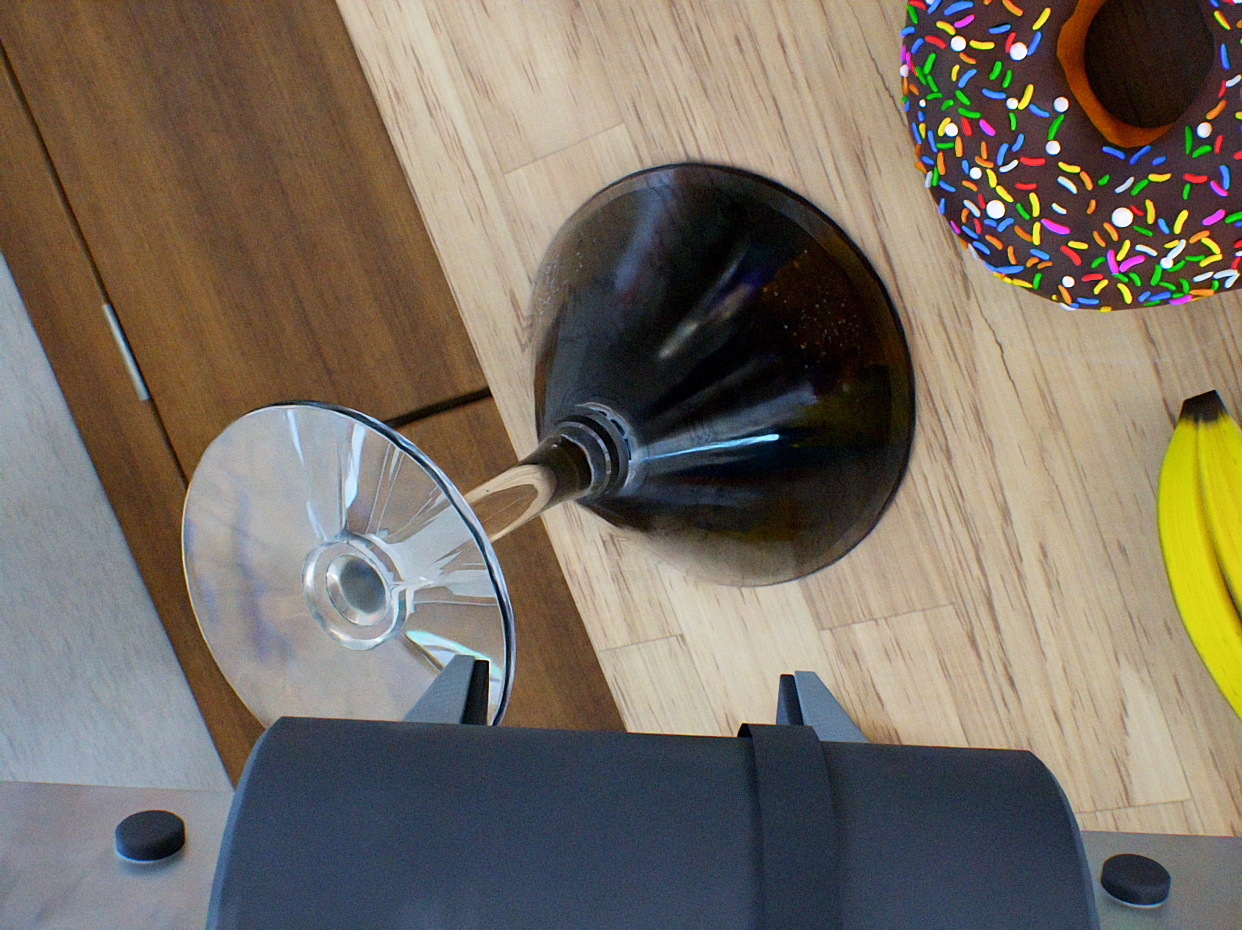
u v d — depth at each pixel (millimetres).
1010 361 402
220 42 883
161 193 938
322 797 124
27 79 963
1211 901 150
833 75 402
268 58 871
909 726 448
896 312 411
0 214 1010
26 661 973
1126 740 418
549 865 120
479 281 473
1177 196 327
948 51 340
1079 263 340
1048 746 429
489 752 130
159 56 908
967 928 118
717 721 479
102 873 145
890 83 396
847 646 450
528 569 890
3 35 962
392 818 122
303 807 123
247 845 120
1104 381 392
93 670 1008
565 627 889
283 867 119
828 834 122
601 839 122
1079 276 343
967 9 334
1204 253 329
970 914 119
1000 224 349
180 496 1007
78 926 138
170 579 1034
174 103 913
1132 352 387
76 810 155
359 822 122
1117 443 395
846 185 409
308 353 920
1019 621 422
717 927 118
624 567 479
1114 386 392
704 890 119
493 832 122
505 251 465
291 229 899
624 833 122
